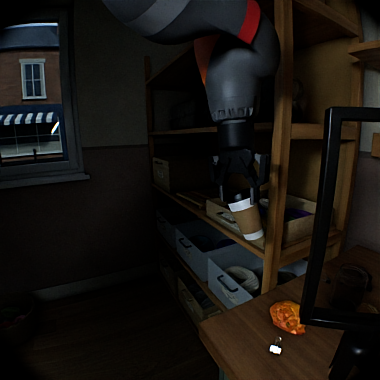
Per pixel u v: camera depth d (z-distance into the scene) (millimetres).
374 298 488
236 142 414
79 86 1380
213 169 488
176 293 1527
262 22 303
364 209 750
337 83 746
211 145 1595
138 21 253
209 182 1454
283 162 554
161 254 1720
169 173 1314
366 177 731
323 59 775
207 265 1083
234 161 450
